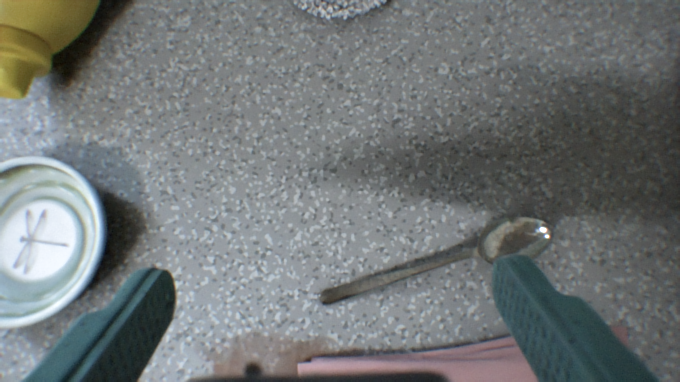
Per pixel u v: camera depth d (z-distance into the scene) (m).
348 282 0.245
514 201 0.255
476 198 0.255
